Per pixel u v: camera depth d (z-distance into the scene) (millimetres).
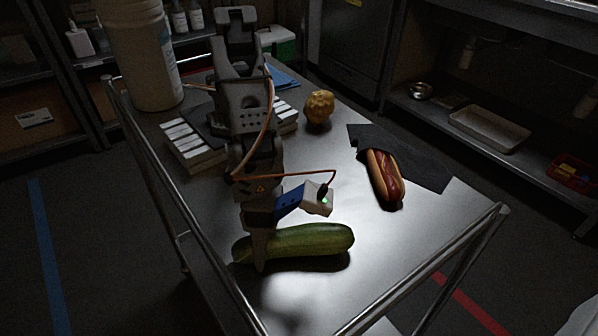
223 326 980
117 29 598
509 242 1507
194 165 574
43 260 1397
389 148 598
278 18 2544
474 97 2108
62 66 1941
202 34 1917
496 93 2155
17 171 1793
